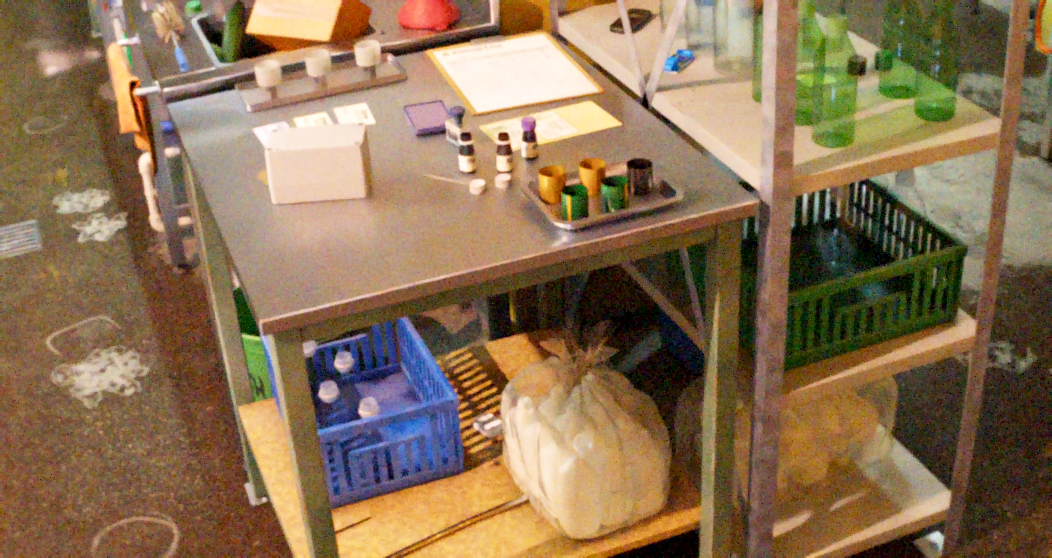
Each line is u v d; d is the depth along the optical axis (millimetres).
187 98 2423
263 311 1769
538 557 2257
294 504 2403
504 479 2437
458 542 2298
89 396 3139
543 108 2276
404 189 2047
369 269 1848
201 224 2462
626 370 2917
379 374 2711
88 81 4881
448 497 2402
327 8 2552
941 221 3651
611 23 2552
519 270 1862
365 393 2672
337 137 2012
